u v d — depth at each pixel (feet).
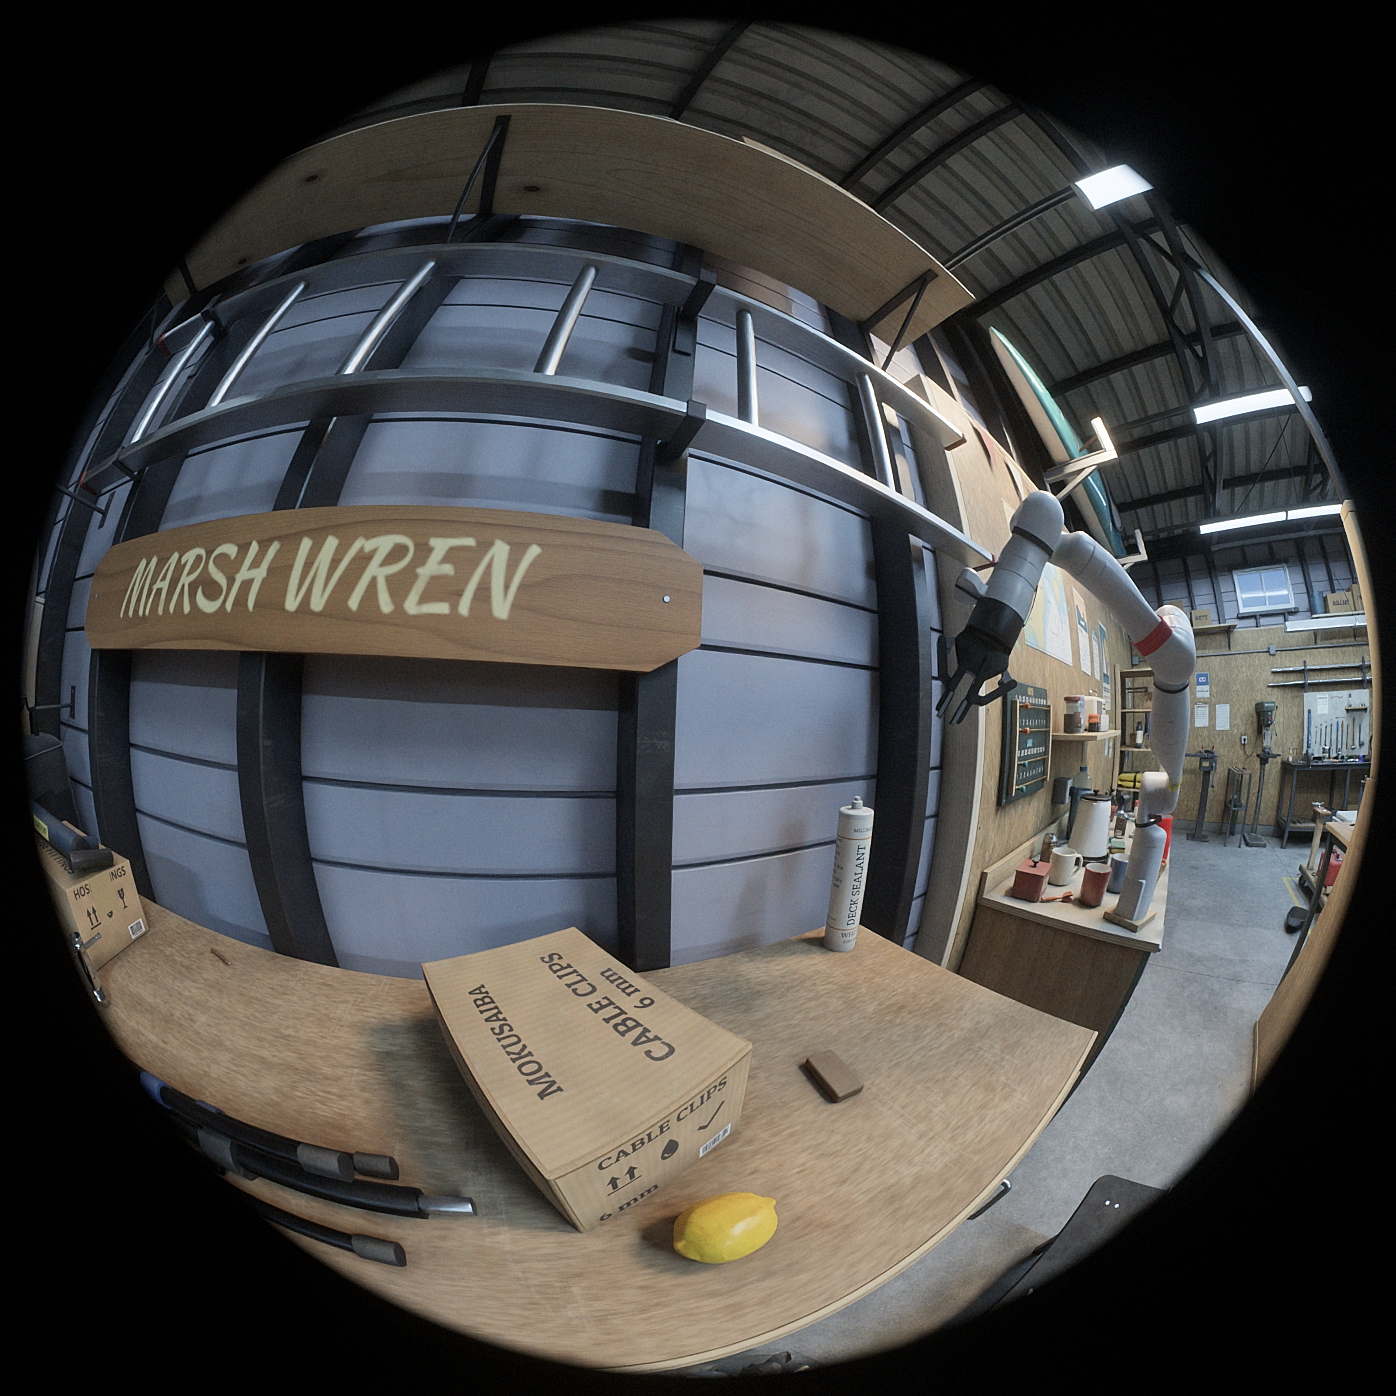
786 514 2.151
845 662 2.300
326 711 1.174
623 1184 0.319
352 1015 0.655
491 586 1.167
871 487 1.641
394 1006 0.800
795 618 2.139
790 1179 0.403
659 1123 0.404
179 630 0.542
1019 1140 0.282
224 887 0.768
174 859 0.572
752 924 1.979
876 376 1.857
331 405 0.755
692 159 0.774
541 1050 0.537
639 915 1.397
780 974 1.373
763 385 2.153
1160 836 1.266
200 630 0.613
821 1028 1.006
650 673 1.452
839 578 2.298
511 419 1.514
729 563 1.978
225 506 0.798
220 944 0.496
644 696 1.440
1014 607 1.260
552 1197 0.248
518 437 1.531
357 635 0.966
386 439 1.238
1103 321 2.386
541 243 1.451
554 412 1.179
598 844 1.664
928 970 1.243
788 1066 0.836
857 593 2.359
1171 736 1.085
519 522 1.203
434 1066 0.618
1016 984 1.926
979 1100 0.494
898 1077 0.700
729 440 1.398
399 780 1.317
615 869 1.694
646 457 1.610
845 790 2.263
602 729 1.694
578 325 1.626
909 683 2.174
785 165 0.773
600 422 1.271
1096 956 1.384
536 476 1.577
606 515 1.718
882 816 2.290
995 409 3.717
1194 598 6.491
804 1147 0.505
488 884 1.447
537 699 1.583
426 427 1.326
